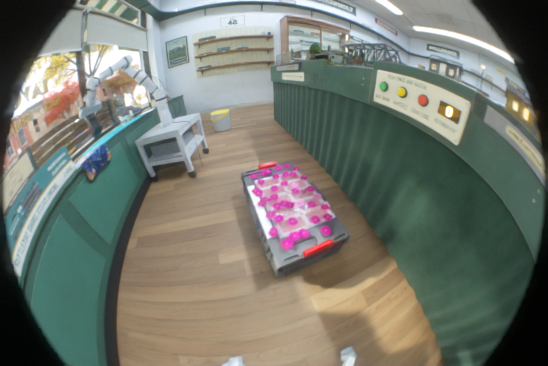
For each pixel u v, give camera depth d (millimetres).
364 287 531
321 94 901
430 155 344
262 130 1882
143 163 1041
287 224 663
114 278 447
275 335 419
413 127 384
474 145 159
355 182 809
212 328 425
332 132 914
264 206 693
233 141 1660
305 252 504
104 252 447
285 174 847
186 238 751
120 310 359
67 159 258
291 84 1293
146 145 1102
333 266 630
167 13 1046
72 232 254
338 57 702
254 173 891
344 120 776
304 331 426
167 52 1769
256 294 552
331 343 372
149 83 736
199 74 2354
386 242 632
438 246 333
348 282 562
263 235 638
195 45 1906
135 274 541
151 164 1027
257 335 419
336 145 923
